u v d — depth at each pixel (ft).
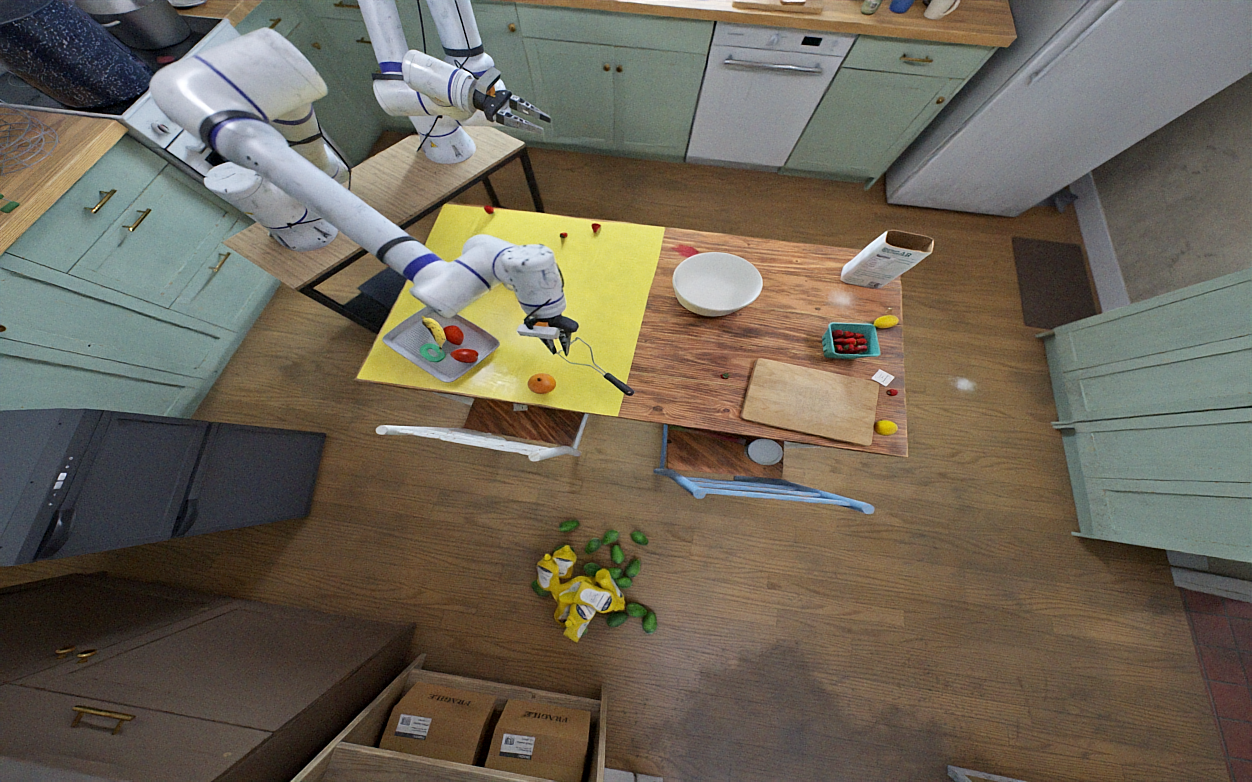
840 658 4.870
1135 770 4.489
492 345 3.777
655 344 3.803
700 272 3.944
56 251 4.103
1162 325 4.967
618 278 4.085
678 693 4.724
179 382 5.492
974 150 6.167
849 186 7.846
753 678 4.786
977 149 6.143
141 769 2.446
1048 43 4.725
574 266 4.135
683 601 5.089
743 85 6.107
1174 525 4.452
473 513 5.473
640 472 5.702
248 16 5.284
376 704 3.838
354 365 6.301
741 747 4.538
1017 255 7.202
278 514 4.940
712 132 7.017
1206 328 4.570
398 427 3.059
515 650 4.874
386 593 5.097
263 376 6.217
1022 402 6.155
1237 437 4.148
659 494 5.589
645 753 4.511
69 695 2.961
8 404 4.042
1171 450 4.620
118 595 4.533
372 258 7.092
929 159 6.512
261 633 4.180
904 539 5.391
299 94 2.330
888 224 7.486
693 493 2.747
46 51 3.724
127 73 4.181
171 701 3.032
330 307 4.663
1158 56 4.636
